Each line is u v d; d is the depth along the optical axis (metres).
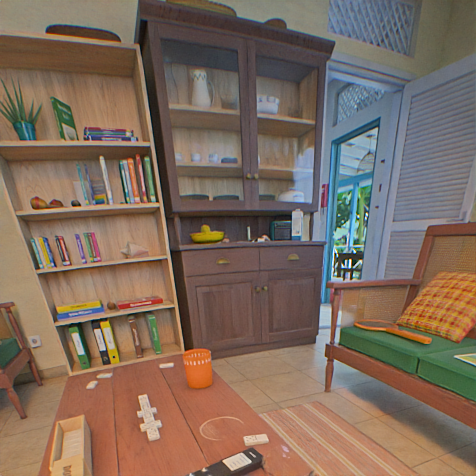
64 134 1.487
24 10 1.286
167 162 1.644
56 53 1.310
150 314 2.222
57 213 1.641
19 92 1.429
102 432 0.678
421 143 2.204
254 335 2.407
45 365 2.283
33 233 1.799
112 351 2.173
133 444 0.628
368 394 1.768
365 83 2.121
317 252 2.218
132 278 2.194
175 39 1.356
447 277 1.382
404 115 2.213
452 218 2.243
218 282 2.069
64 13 1.342
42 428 1.616
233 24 1.385
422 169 2.283
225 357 2.447
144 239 2.081
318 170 1.978
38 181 1.669
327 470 1.194
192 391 0.840
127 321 2.351
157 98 1.472
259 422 0.678
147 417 0.706
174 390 0.854
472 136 1.927
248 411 0.724
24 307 2.016
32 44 1.232
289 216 2.198
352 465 1.212
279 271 2.192
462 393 1.026
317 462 1.239
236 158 1.841
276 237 2.234
